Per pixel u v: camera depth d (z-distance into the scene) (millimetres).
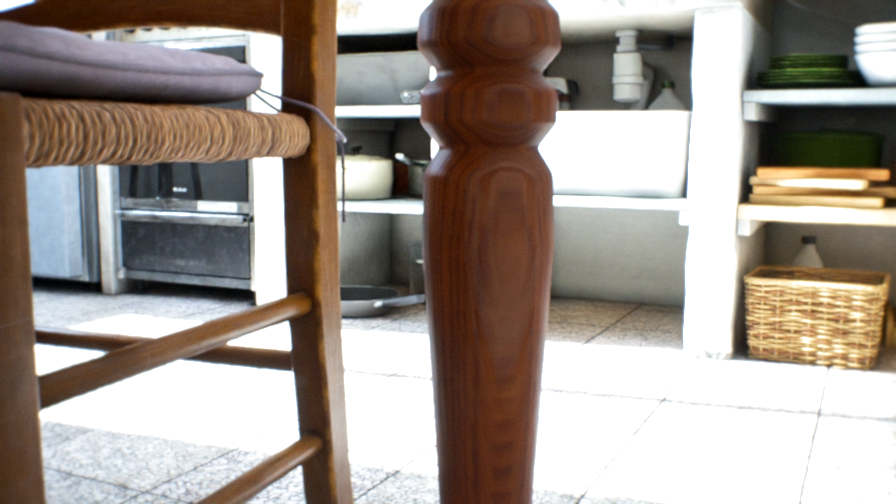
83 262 2575
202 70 649
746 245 1947
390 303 2177
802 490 1132
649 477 1172
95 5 851
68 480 1152
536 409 444
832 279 1903
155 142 556
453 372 432
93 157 509
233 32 2305
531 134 419
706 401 1516
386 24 2036
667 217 2386
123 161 541
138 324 2142
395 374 1693
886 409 1464
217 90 674
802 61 1757
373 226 2651
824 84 1741
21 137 448
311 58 738
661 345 1935
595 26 2054
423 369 1730
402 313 2291
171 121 575
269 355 809
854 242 2193
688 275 1816
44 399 483
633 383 1631
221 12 798
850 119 2012
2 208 439
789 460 1230
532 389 438
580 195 1940
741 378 1663
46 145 468
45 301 2443
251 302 2382
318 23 740
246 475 694
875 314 1682
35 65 499
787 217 1731
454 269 422
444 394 439
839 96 1684
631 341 1975
